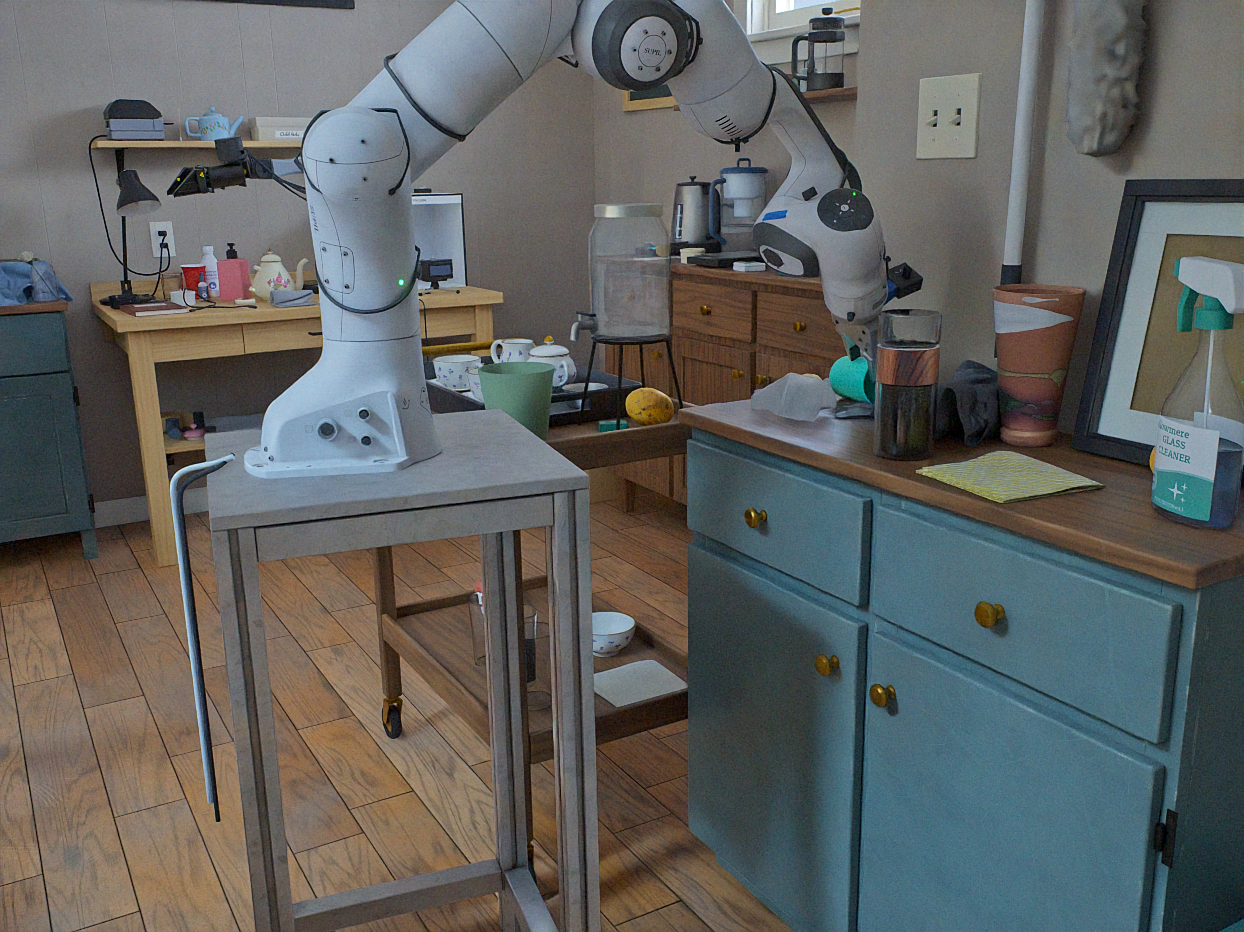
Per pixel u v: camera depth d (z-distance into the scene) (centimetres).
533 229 451.7
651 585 329.2
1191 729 110.7
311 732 246.4
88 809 218.4
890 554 139.3
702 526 175.3
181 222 386.6
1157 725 110.3
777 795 168.2
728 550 173.7
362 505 117.1
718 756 181.0
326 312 128.2
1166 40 136.6
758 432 159.8
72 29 359.2
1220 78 131.6
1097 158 146.8
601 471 410.1
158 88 374.6
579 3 127.1
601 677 206.1
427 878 171.7
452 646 222.0
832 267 151.1
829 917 161.3
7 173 358.5
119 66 367.7
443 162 427.7
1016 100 156.3
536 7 122.3
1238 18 128.9
